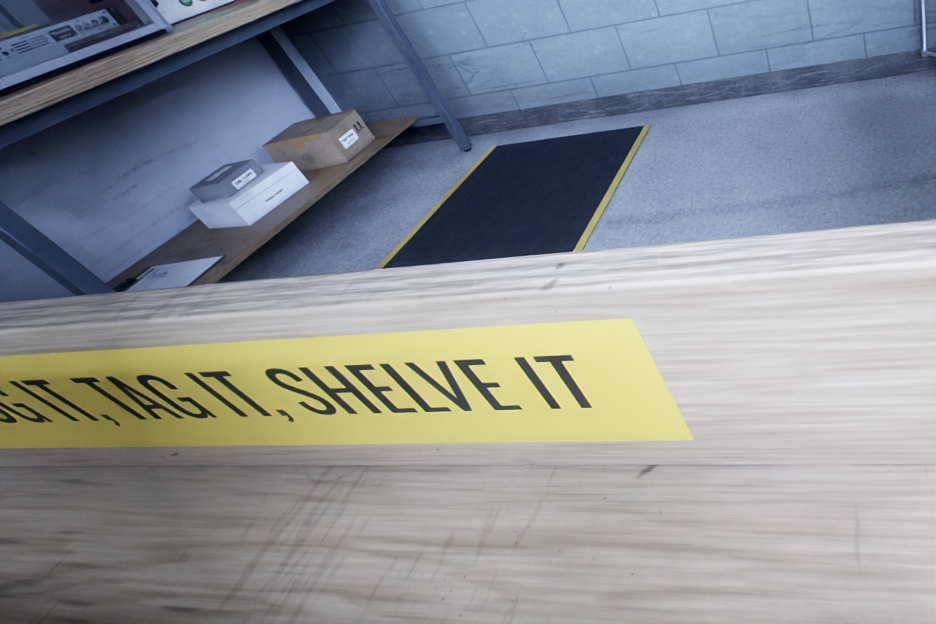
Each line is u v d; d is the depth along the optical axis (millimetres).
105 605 198
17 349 193
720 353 154
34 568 216
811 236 141
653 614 161
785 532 171
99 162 1871
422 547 191
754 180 1911
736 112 2357
